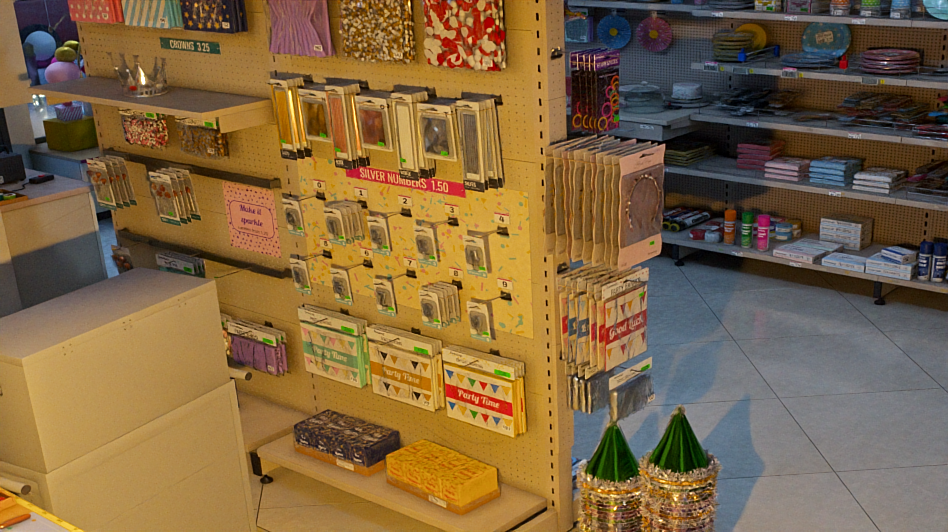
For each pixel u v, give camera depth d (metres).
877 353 4.991
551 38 3.084
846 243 5.812
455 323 3.576
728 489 3.979
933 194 5.408
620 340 3.271
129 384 3.009
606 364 3.249
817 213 6.045
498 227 3.401
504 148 3.290
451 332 3.677
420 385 3.729
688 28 6.141
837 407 4.527
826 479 4.016
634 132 5.913
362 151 3.554
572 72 3.044
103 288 3.164
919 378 4.743
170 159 4.284
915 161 5.636
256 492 4.083
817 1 5.376
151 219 4.491
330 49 3.498
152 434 3.102
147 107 3.810
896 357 4.945
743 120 5.724
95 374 2.912
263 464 4.109
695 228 6.229
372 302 3.861
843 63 5.331
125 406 3.011
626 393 3.310
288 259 4.057
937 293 5.625
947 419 4.398
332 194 3.801
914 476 4.012
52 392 2.814
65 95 4.082
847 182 5.618
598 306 3.196
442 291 3.518
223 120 3.713
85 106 7.447
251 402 4.410
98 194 4.385
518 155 3.268
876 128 5.444
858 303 5.542
